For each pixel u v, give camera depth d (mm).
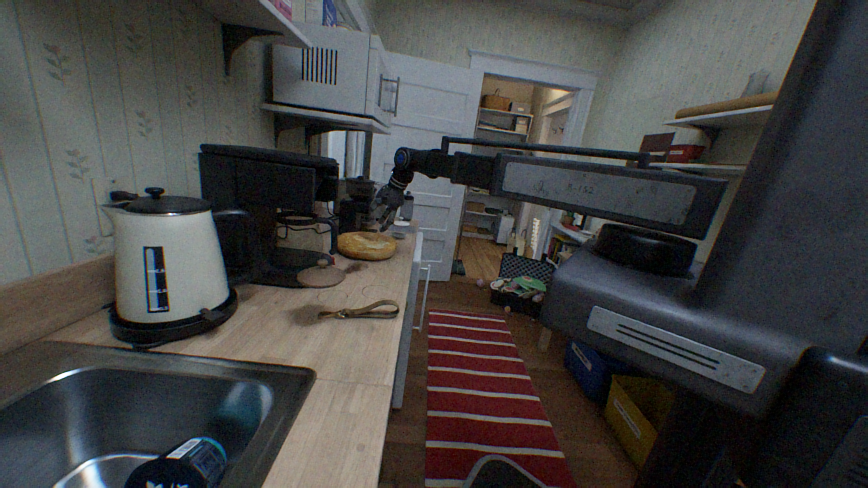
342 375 454
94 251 531
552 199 544
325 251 959
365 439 359
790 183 255
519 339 2172
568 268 406
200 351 460
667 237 476
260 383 418
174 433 432
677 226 429
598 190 491
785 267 264
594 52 2482
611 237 481
